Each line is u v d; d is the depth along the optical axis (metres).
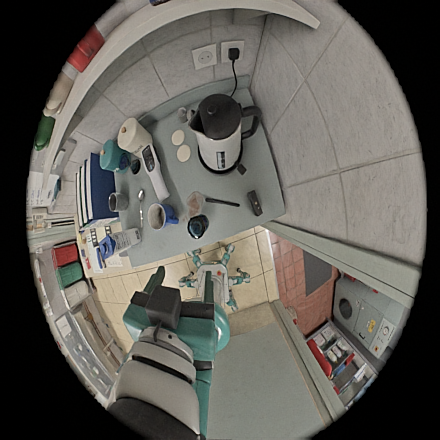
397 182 0.052
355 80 0.071
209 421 0.242
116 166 0.402
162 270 0.201
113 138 0.408
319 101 0.187
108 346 1.143
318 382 0.299
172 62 0.265
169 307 0.099
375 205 0.114
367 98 0.066
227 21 0.174
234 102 0.274
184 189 0.495
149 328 0.087
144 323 0.091
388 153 0.061
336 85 0.121
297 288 1.443
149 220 0.405
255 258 1.419
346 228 0.208
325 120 0.194
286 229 0.553
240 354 0.835
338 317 1.219
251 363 0.714
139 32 0.051
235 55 0.287
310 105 0.221
